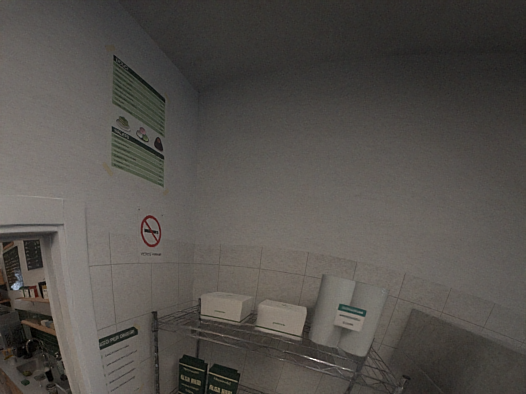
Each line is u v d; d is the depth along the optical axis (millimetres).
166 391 1126
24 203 301
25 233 349
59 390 1854
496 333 306
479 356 205
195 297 1052
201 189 758
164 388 1097
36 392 1810
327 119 360
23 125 217
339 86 270
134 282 681
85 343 580
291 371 924
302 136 441
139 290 716
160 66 329
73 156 334
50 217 361
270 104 419
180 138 561
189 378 924
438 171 251
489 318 312
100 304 594
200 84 448
